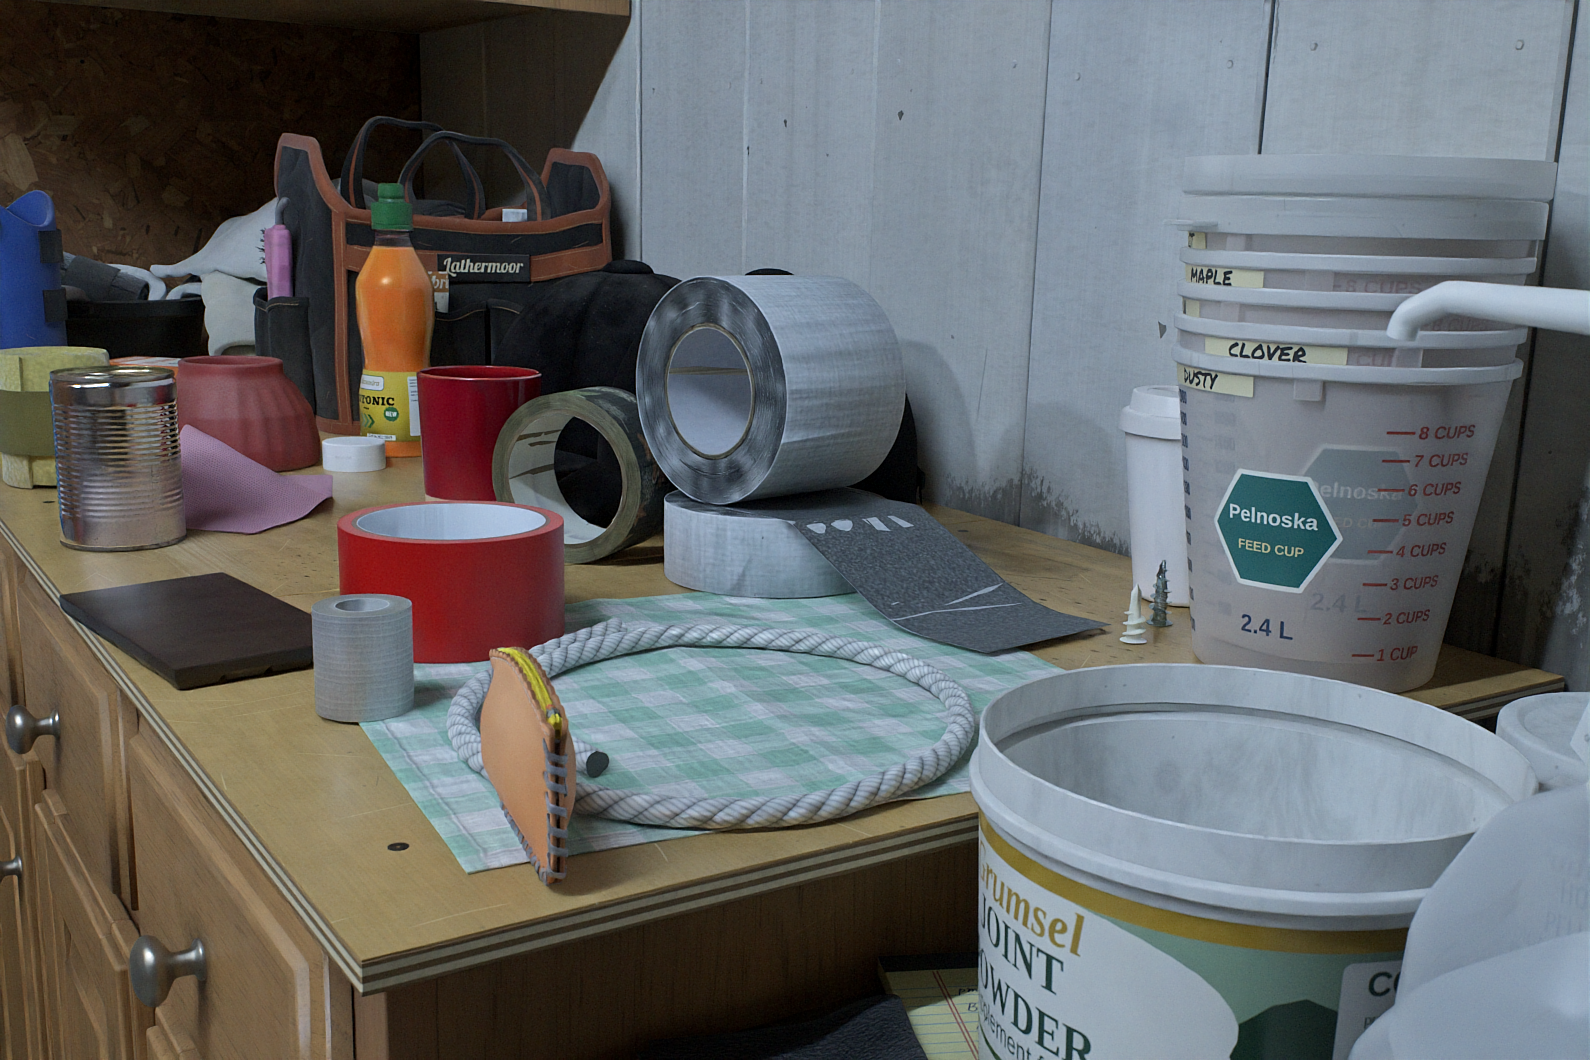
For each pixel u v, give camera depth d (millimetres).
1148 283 1061
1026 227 1157
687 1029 641
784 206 1419
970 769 548
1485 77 849
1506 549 871
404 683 714
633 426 1004
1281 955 463
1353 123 919
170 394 1029
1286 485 764
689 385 1000
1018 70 1148
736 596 947
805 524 926
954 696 732
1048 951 502
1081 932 489
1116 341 1091
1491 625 879
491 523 883
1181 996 474
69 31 1883
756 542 937
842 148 1336
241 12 1929
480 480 1079
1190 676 626
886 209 1293
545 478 1069
